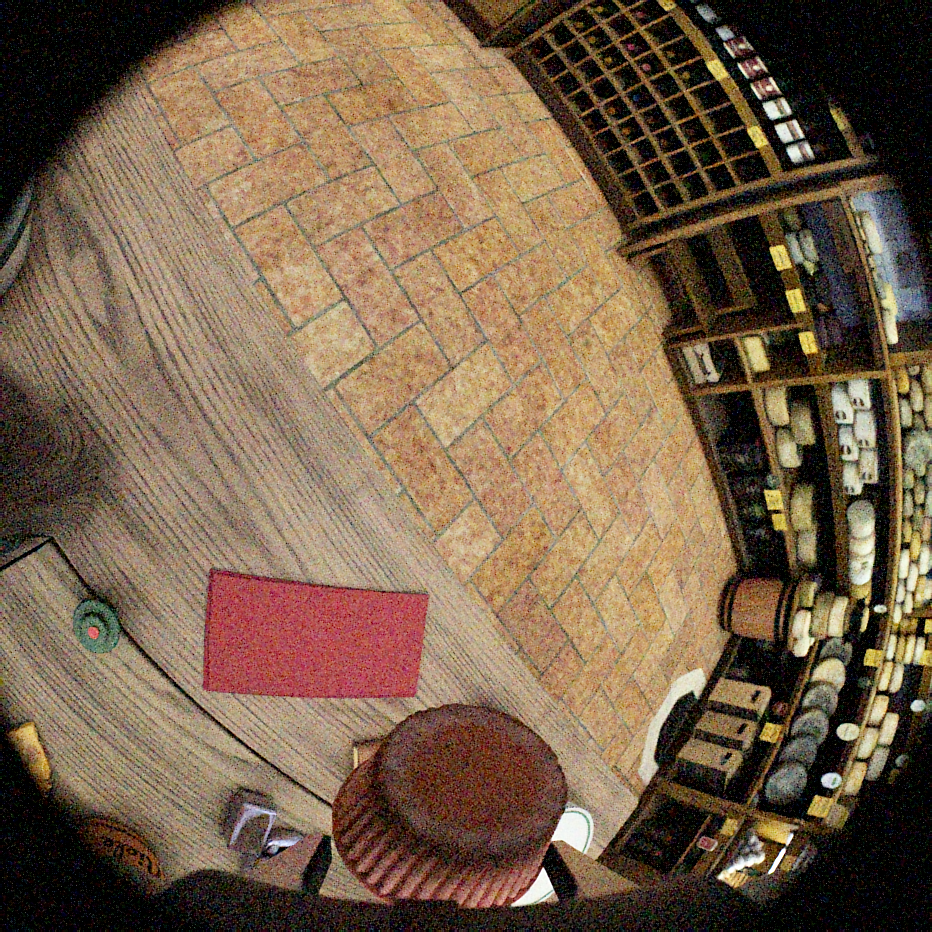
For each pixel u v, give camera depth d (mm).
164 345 242
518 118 1468
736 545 2315
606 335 1679
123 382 227
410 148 1201
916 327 1182
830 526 2215
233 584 265
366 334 1137
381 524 329
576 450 1565
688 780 1901
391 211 1172
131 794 205
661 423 1883
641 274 1855
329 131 1046
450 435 1277
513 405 1406
